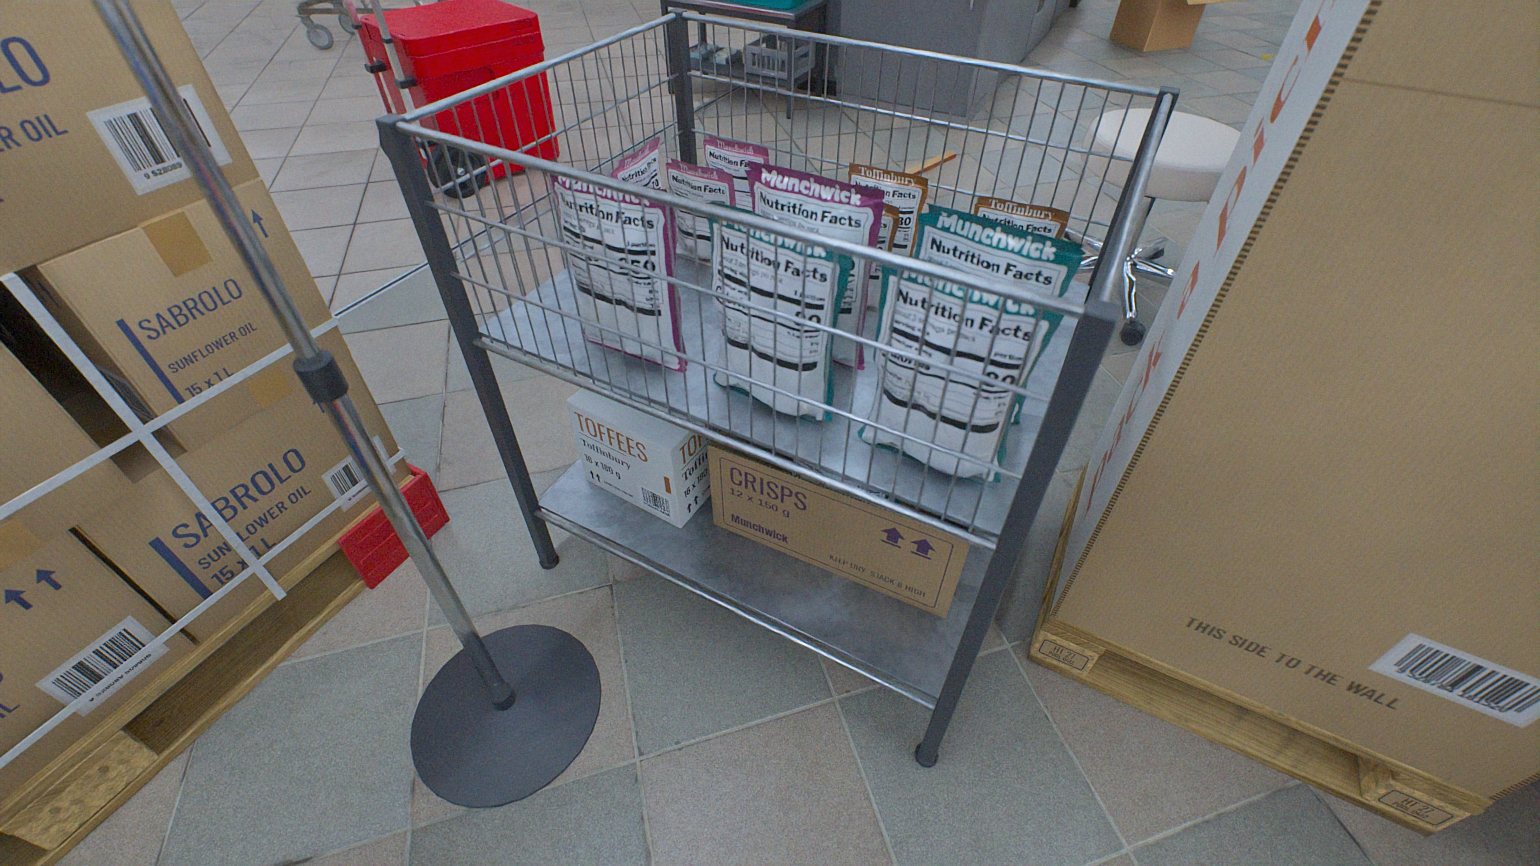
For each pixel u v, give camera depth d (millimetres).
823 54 3215
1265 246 663
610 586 1316
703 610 1281
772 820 1025
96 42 741
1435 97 545
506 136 2521
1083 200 2579
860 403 882
